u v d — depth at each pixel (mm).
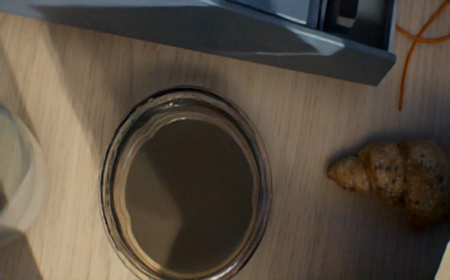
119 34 763
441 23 778
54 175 766
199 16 656
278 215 761
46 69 776
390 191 728
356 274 756
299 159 766
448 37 773
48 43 778
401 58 775
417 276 755
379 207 761
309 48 682
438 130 768
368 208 761
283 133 769
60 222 762
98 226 761
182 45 756
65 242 760
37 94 774
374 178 730
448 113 770
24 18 781
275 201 763
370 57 673
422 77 773
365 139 768
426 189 716
